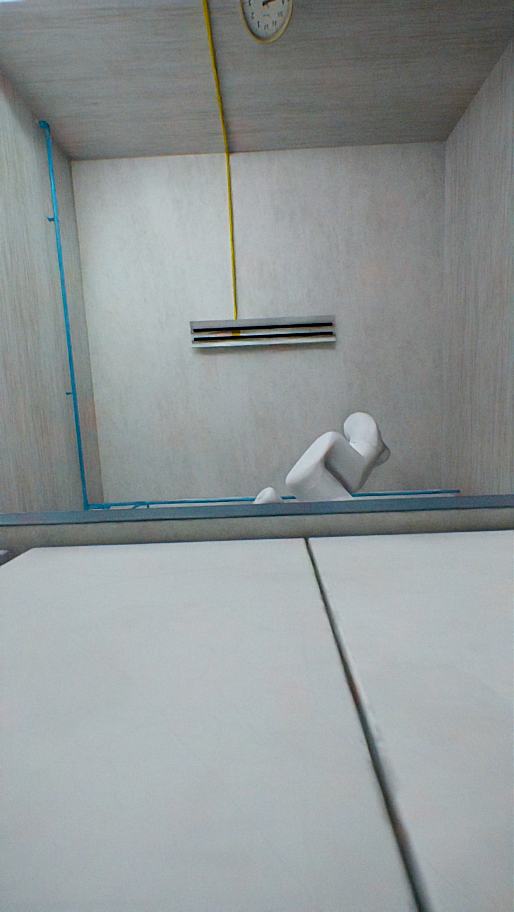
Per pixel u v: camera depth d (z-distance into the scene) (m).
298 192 2.116
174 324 2.213
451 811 0.083
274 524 0.277
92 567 0.232
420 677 0.125
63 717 0.114
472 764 0.094
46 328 1.806
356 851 0.076
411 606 0.170
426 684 0.122
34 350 1.704
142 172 2.111
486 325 1.765
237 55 1.532
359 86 1.703
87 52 1.494
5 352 1.513
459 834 0.079
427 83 1.702
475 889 0.070
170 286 2.186
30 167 1.730
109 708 0.117
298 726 0.108
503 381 1.656
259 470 2.317
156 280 2.183
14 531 0.280
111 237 2.156
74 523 0.277
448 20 1.429
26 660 0.143
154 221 2.143
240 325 2.161
